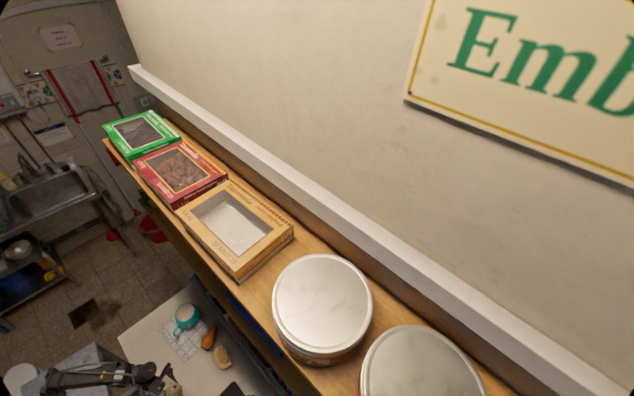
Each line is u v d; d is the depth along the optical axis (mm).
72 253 2790
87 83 2172
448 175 361
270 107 564
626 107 215
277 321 464
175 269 2715
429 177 383
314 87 450
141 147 828
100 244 2883
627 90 210
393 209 463
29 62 1946
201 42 625
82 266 2690
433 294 444
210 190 706
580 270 305
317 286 514
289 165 620
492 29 250
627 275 276
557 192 283
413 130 364
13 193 2147
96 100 2281
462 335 499
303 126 520
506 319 389
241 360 1405
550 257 321
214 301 1527
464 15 259
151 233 2777
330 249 664
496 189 325
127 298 2483
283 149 608
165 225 1065
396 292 578
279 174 603
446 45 282
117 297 2485
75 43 2082
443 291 424
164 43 766
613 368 332
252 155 648
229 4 494
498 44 252
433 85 311
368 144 431
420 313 556
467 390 405
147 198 1112
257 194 789
